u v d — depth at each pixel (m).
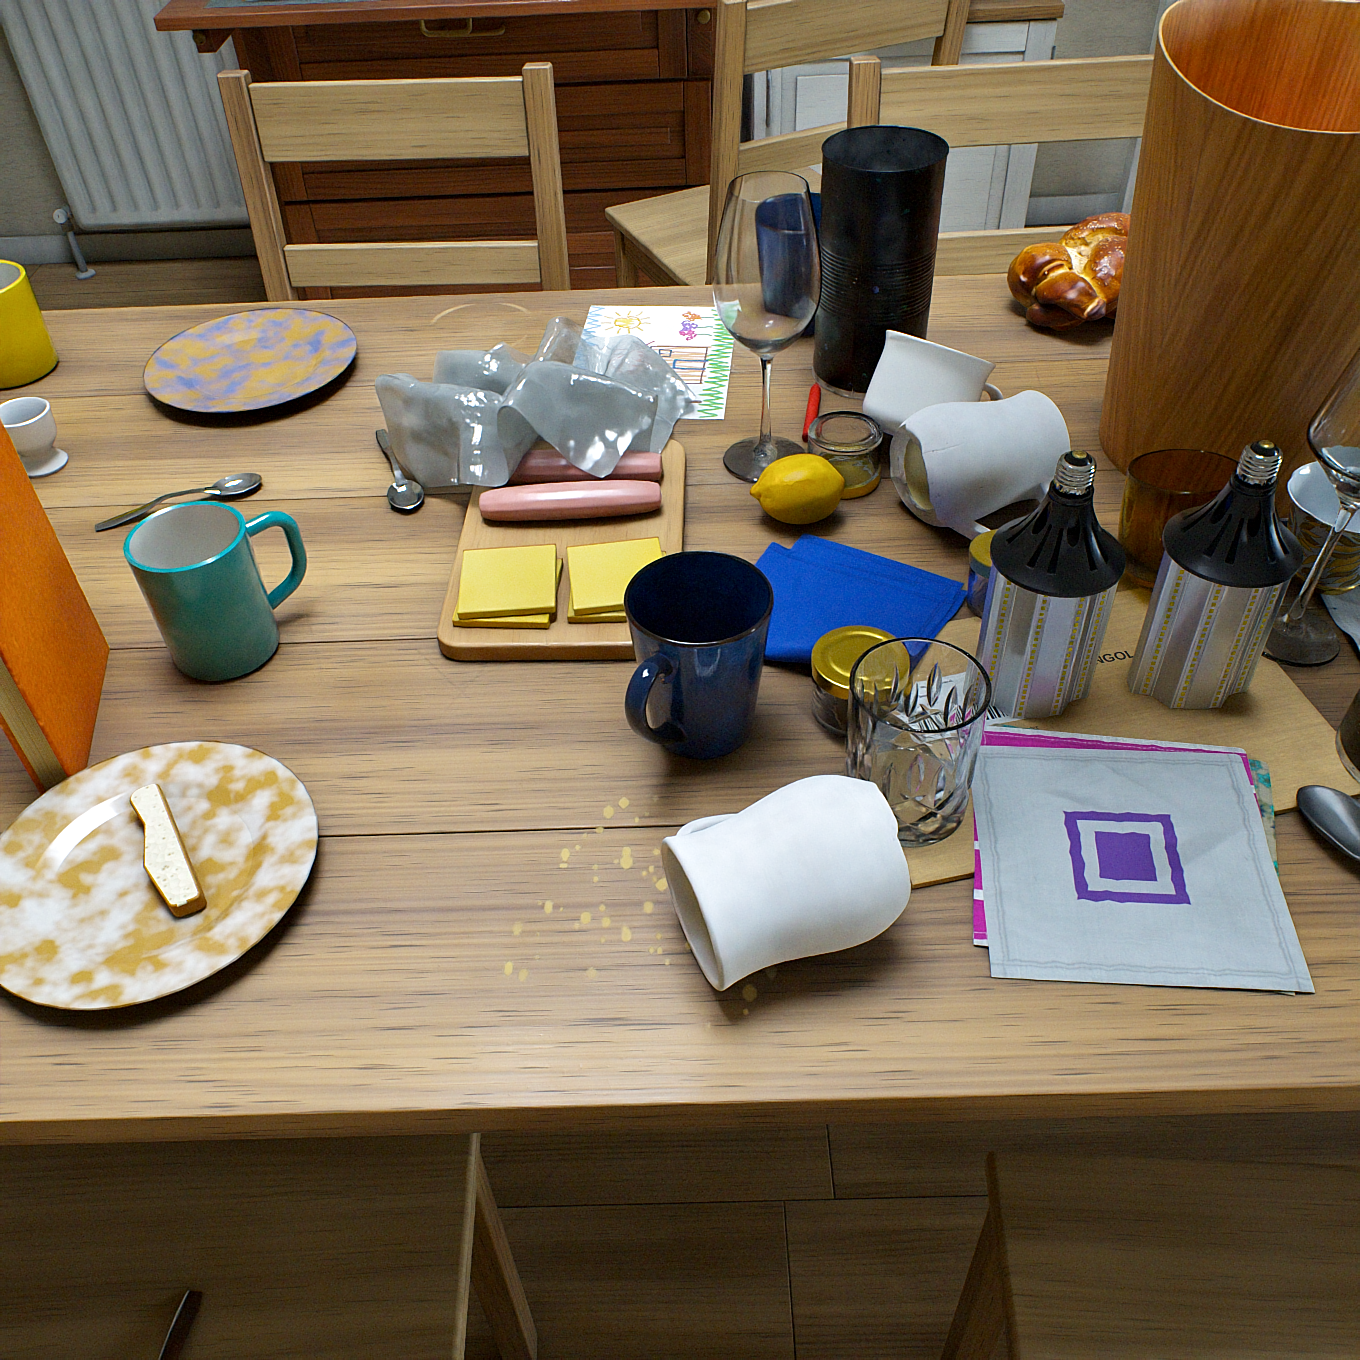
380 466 1.039
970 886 0.701
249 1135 0.630
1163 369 0.904
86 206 2.921
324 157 1.455
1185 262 0.845
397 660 0.859
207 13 2.026
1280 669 0.814
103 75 2.718
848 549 0.929
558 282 1.524
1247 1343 0.788
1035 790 0.741
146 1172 0.898
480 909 0.701
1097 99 1.392
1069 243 1.182
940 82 1.375
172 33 2.661
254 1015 0.656
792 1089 0.614
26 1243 0.863
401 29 2.354
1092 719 0.786
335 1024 0.651
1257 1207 0.850
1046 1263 0.828
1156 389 0.919
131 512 0.992
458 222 2.611
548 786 0.768
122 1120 0.618
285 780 0.758
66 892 0.712
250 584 0.820
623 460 0.961
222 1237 0.861
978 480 0.888
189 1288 0.837
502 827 0.745
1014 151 2.540
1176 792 0.735
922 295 1.037
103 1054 0.643
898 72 1.368
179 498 1.015
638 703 0.690
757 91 2.454
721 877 0.611
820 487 0.922
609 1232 1.310
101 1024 0.656
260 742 0.805
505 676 0.843
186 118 2.784
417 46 2.380
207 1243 0.859
